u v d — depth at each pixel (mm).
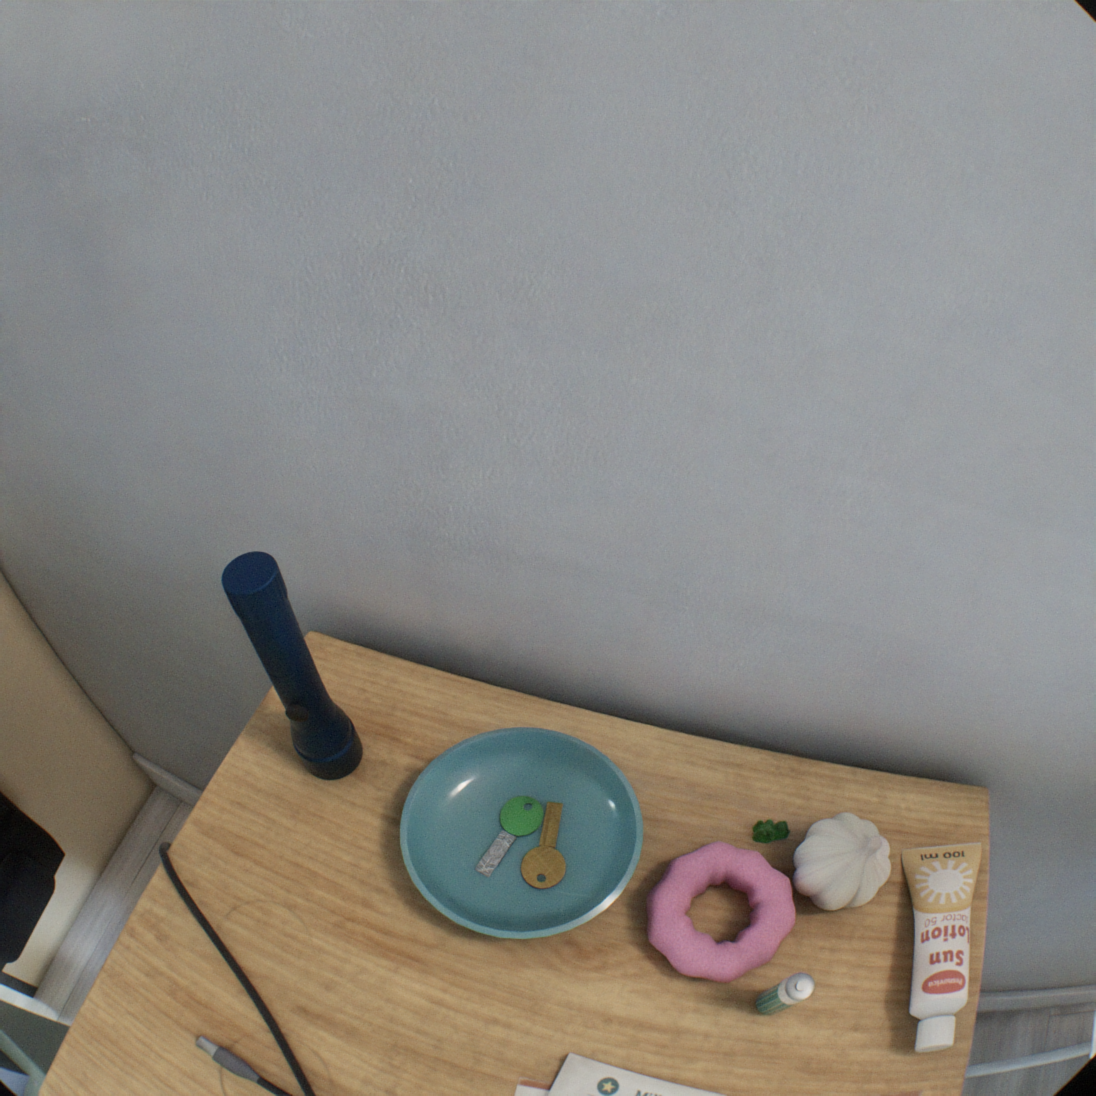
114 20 206
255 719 399
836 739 382
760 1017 259
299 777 370
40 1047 449
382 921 306
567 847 336
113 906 941
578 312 261
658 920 288
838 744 385
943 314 206
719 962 266
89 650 778
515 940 300
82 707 941
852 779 358
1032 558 254
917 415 237
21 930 604
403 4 189
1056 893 442
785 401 256
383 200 251
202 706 716
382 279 278
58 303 353
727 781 365
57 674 880
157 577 539
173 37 212
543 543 353
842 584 305
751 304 234
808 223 206
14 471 532
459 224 250
